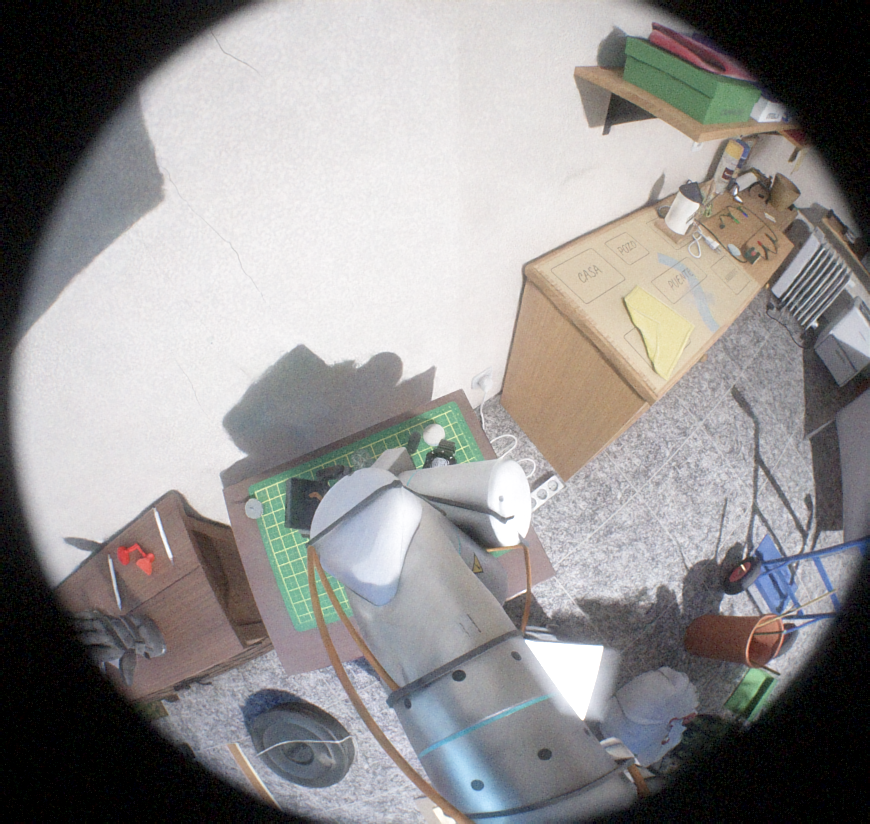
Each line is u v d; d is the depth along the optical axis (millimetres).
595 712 1066
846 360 1437
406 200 497
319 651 587
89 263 283
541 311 967
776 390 1601
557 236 893
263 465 883
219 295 422
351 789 917
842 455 1114
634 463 1480
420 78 341
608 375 867
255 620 762
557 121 566
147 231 288
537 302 959
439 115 403
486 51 380
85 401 397
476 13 315
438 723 166
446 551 279
